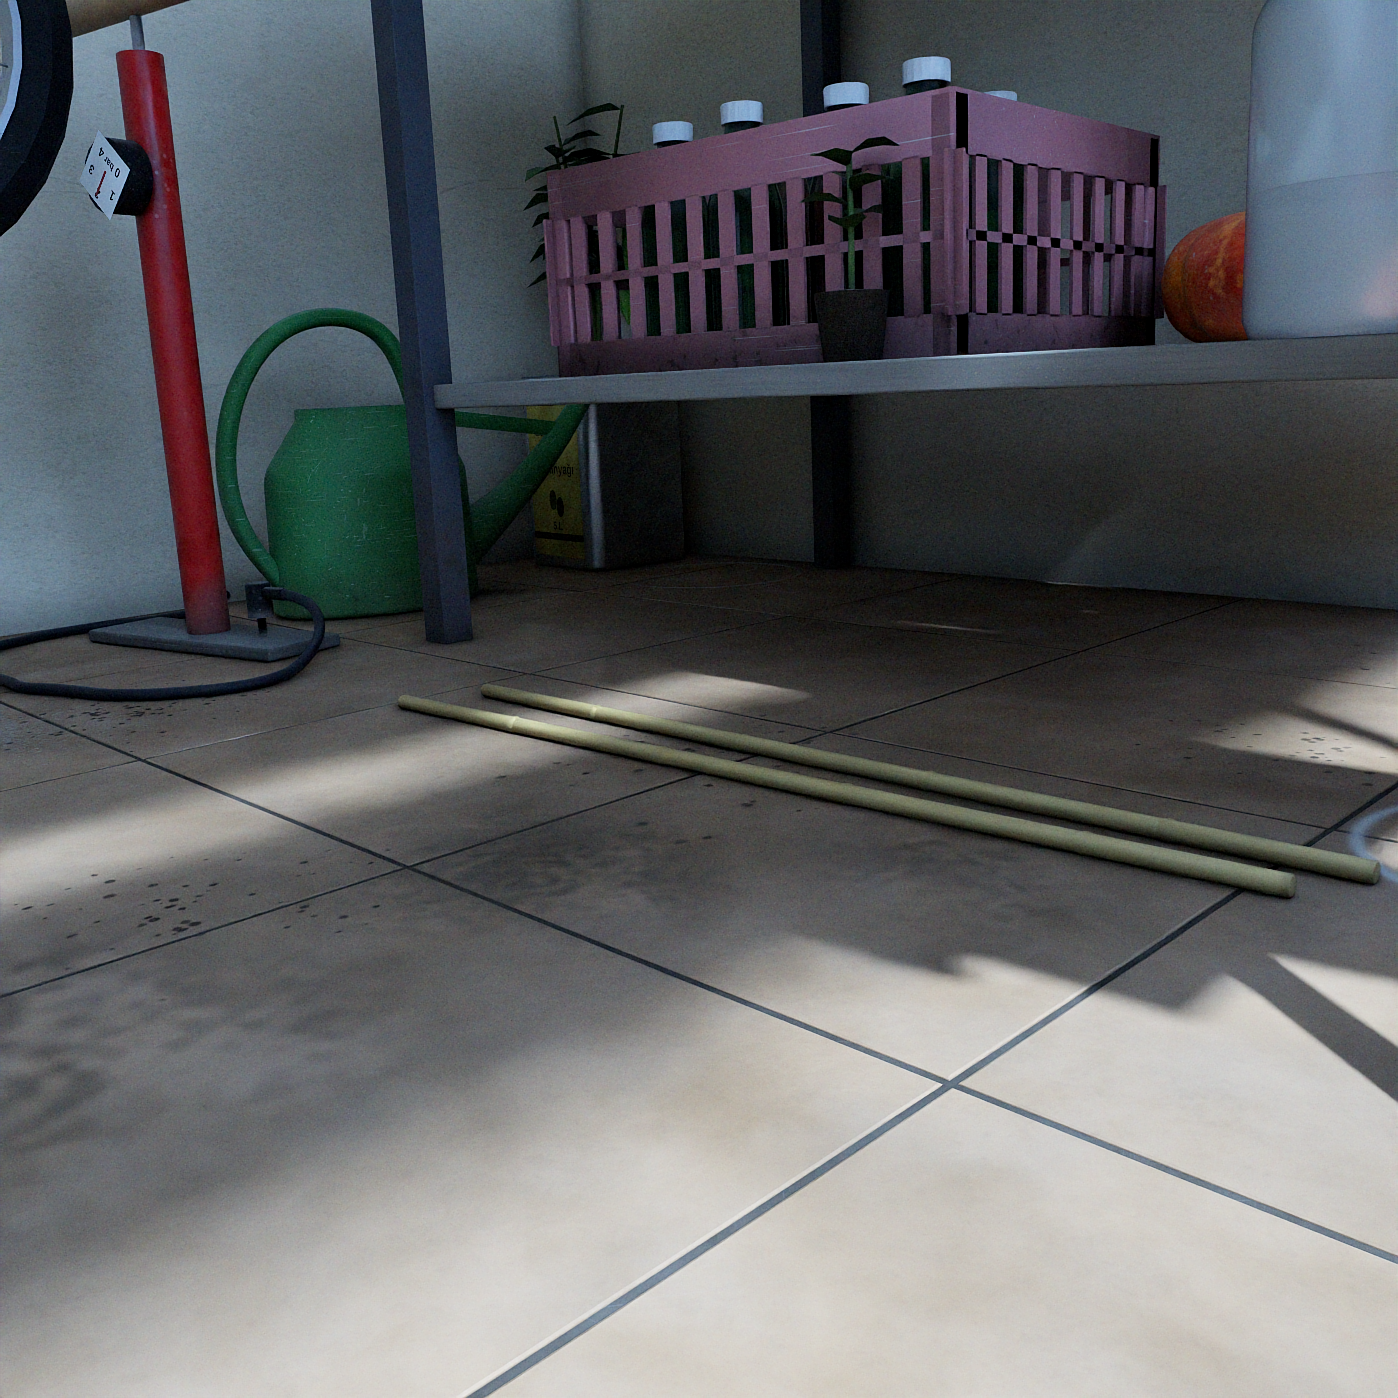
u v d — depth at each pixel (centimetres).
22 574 132.0
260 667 109.7
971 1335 29.7
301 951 52.3
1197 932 50.4
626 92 166.9
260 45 141.9
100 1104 41.3
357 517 130.1
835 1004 46.0
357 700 96.0
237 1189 36.5
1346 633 104.6
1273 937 49.7
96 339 134.1
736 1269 32.3
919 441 145.5
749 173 97.3
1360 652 97.6
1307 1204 33.8
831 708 87.6
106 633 123.3
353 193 151.8
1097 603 122.8
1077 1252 32.4
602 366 111.6
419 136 108.0
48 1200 36.3
